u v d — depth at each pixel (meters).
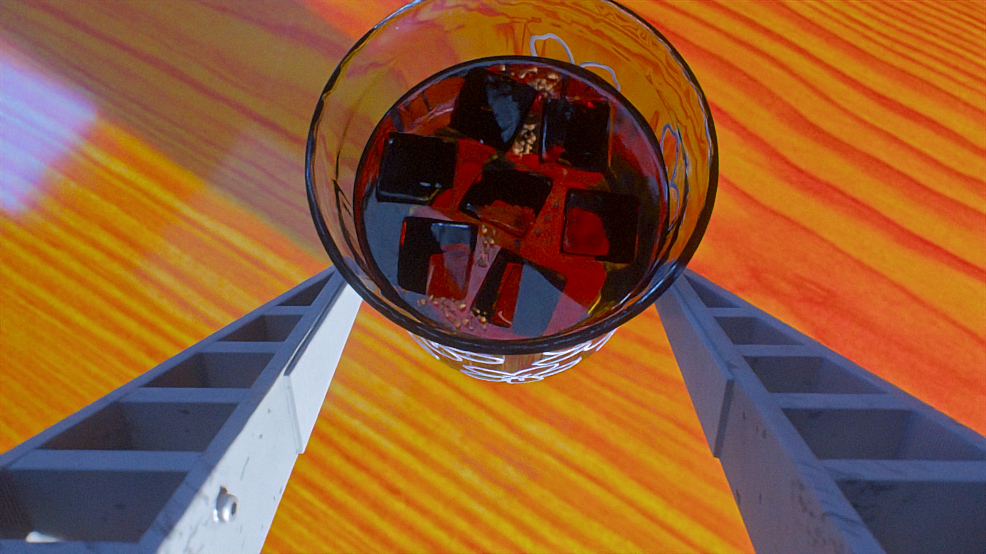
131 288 0.213
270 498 0.089
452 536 0.188
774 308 0.202
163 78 0.235
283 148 0.225
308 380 0.103
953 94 0.219
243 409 0.084
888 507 0.072
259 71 0.234
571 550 0.186
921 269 0.203
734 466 0.092
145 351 0.207
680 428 0.194
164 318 0.210
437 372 0.201
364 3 0.240
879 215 0.209
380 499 0.192
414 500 0.191
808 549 0.069
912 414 0.083
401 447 0.196
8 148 0.230
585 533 0.187
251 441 0.082
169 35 0.239
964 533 0.073
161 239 0.217
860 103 0.220
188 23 0.241
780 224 0.209
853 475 0.071
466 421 0.197
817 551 0.067
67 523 0.077
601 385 0.198
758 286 0.204
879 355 0.197
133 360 0.207
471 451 0.194
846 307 0.201
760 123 0.219
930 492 0.071
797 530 0.072
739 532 0.185
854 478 0.070
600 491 0.190
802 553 0.071
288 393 0.095
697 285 0.126
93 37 0.241
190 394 0.088
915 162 0.213
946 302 0.200
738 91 0.223
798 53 0.226
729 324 0.111
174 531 0.064
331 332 0.116
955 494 0.071
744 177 0.214
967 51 0.223
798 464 0.072
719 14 0.232
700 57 0.227
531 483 0.191
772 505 0.078
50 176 0.226
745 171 0.215
